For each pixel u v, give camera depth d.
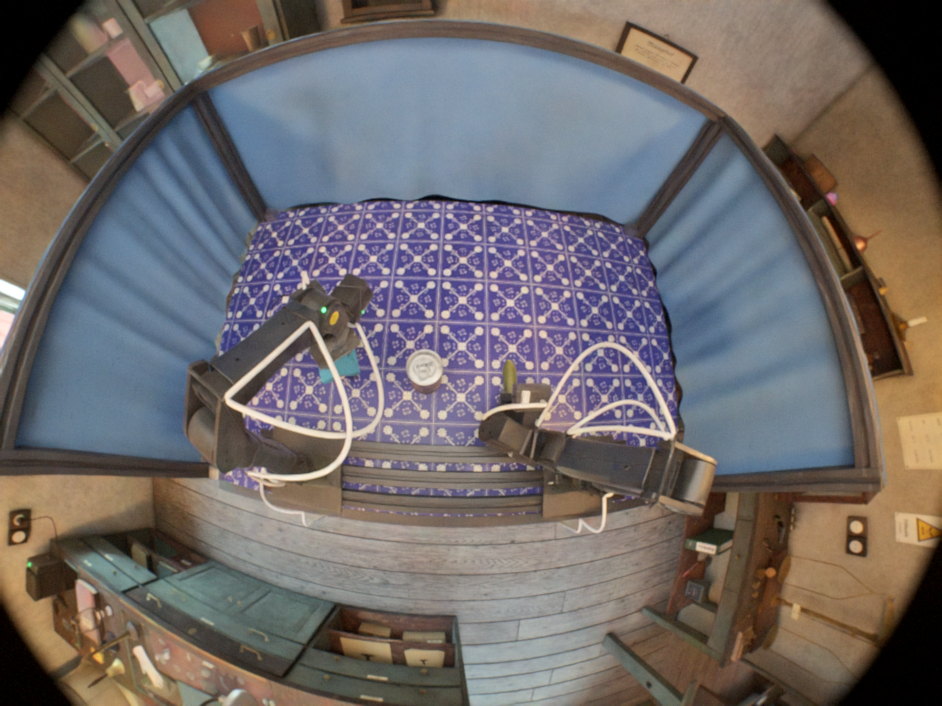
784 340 0.376
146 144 0.257
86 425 0.241
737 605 0.585
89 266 0.236
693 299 0.736
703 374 0.690
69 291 0.199
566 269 0.887
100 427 0.278
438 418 0.748
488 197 0.937
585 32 0.562
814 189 0.536
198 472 0.578
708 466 0.292
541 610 1.316
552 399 0.540
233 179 0.657
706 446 0.636
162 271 0.469
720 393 0.603
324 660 0.653
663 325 0.860
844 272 0.442
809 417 0.288
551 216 0.947
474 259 0.876
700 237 0.648
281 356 0.363
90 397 0.263
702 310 0.697
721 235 0.550
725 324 0.587
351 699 0.458
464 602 1.329
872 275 0.328
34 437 0.132
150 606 0.465
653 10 0.372
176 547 1.122
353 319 0.556
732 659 0.459
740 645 0.471
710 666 0.982
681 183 0.646
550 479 0.664
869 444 0.132
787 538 0.646
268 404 0.728
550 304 0.849
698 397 0.704
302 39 0.303
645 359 0.821
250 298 0.811
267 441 0.440
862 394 0.155
